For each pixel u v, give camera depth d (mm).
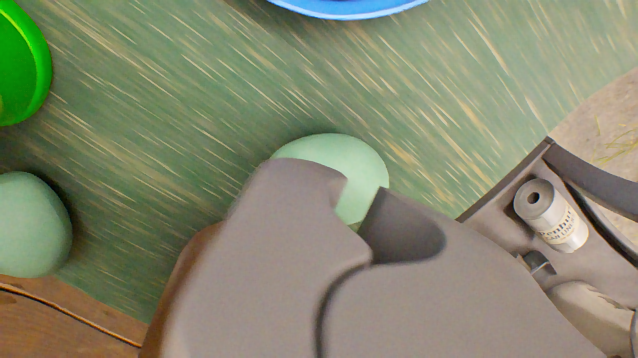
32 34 174
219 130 224
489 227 780
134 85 204
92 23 182
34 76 180
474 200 274
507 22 202
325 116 225
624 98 848
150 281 287
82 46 188
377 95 221
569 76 224
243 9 189
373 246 109
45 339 461
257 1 187
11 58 163
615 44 216
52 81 196
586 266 910
